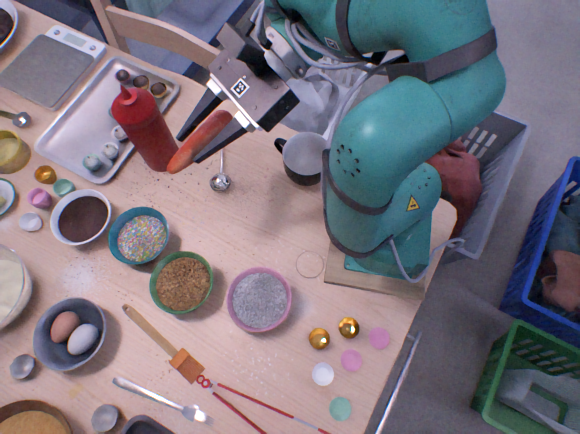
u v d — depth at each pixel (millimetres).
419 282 773
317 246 822
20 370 735
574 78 1885
